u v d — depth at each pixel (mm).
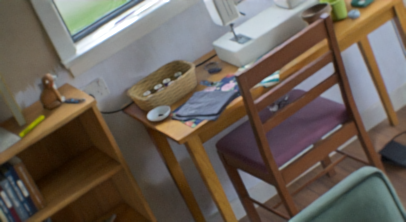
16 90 4421
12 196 4253
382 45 5153
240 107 4338
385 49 5166
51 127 4204
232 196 4983
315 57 4436
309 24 4423
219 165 4916
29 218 4300
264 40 4465
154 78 4572
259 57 4457
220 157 4731
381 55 5164
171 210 4862
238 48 4430
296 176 4435
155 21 4603
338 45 4323
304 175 5106
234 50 4429
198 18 4702
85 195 4642
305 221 3151
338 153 4825
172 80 4603
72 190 4354
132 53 4606
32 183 4278
